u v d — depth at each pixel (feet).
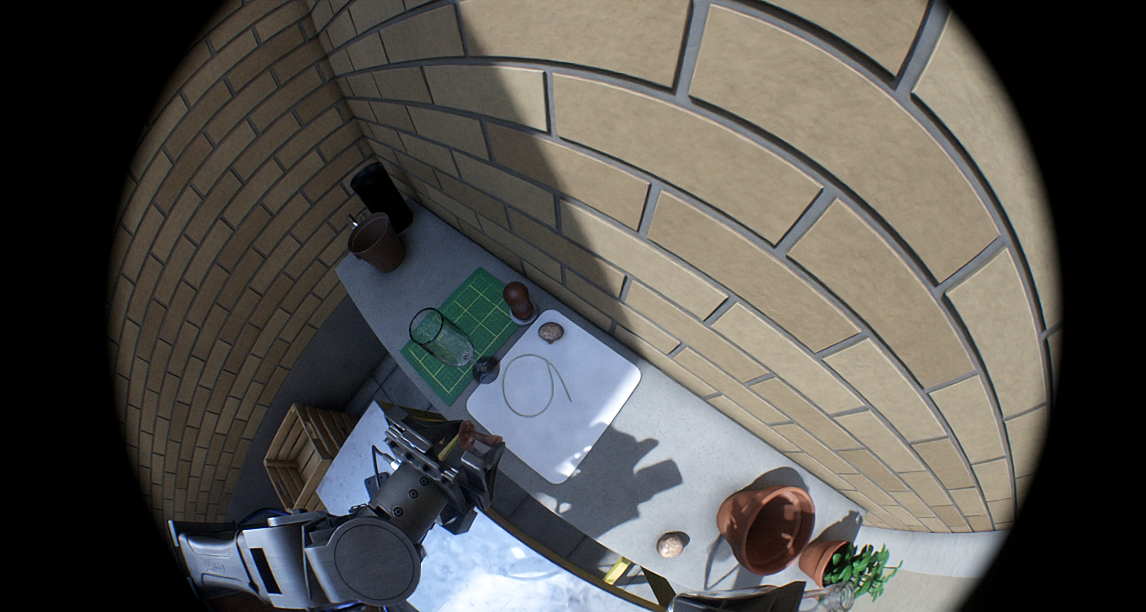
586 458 1.454
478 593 1.057
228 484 1.182
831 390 0.749
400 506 0.499
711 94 0.395
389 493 0.515
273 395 2.039
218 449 1.114
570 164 0.817
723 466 1.414
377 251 1.696
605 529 1.270
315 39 0.726
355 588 0.206
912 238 0.274
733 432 1.503
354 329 3.064
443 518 0.725
